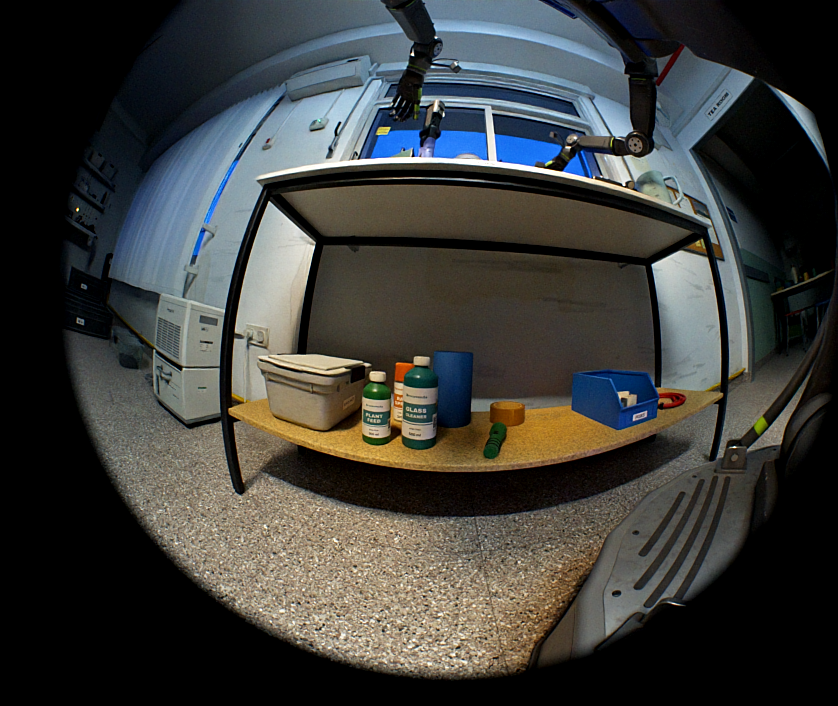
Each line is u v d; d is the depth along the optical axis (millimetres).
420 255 854
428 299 810
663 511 98
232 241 852
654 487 315
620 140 550
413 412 389
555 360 761
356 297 802
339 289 807
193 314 468
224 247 841
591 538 229
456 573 193
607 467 521
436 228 725
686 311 827
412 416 387
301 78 1061
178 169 936
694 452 368
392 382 726
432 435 389
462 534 316
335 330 765
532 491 481
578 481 486
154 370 341
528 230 703
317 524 262
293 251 844
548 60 1170
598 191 470
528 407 713
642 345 778
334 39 1048
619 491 368
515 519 361
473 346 770
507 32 1065
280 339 741
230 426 294
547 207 569
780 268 1081
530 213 607
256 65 1076
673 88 1082
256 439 528
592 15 193
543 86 1289
